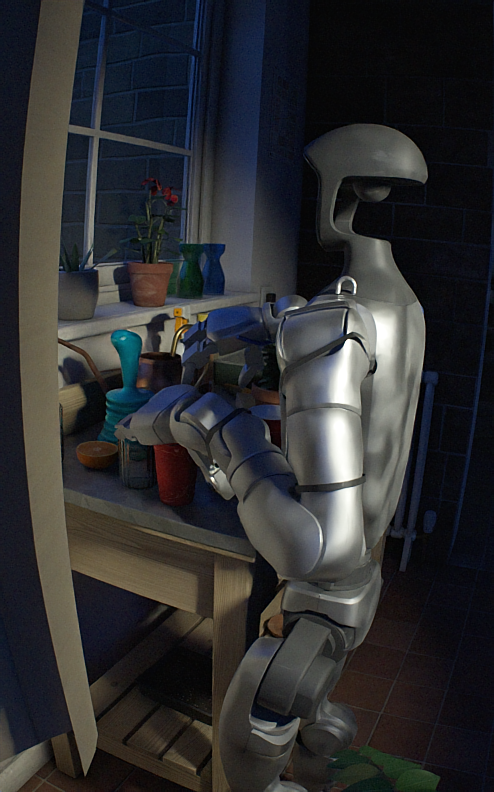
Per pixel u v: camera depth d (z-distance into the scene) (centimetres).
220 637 89.0
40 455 24.4
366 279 67.0
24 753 114.1
